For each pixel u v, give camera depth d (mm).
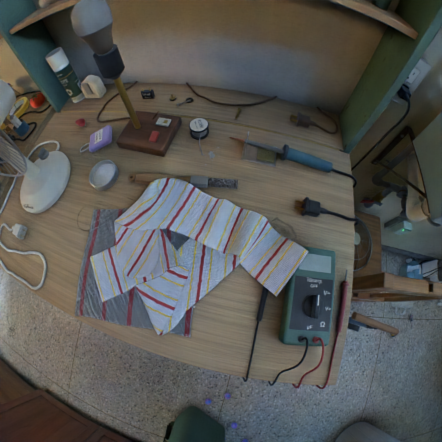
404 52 176
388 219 817
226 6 273
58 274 314
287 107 440
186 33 341
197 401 905
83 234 341
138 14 303
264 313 292
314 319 258
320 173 375
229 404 895
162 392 922
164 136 384
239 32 320
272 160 374
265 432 816
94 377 934
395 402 776
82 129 436
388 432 689
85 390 896
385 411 765
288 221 342
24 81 494
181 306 294
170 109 442
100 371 952
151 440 797
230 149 396
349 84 348
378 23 205
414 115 337
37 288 299
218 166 382
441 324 926
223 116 429
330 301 266
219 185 356
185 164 385
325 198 356
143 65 434
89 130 433
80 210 358
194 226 336
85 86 430
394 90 226
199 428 699
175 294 297
